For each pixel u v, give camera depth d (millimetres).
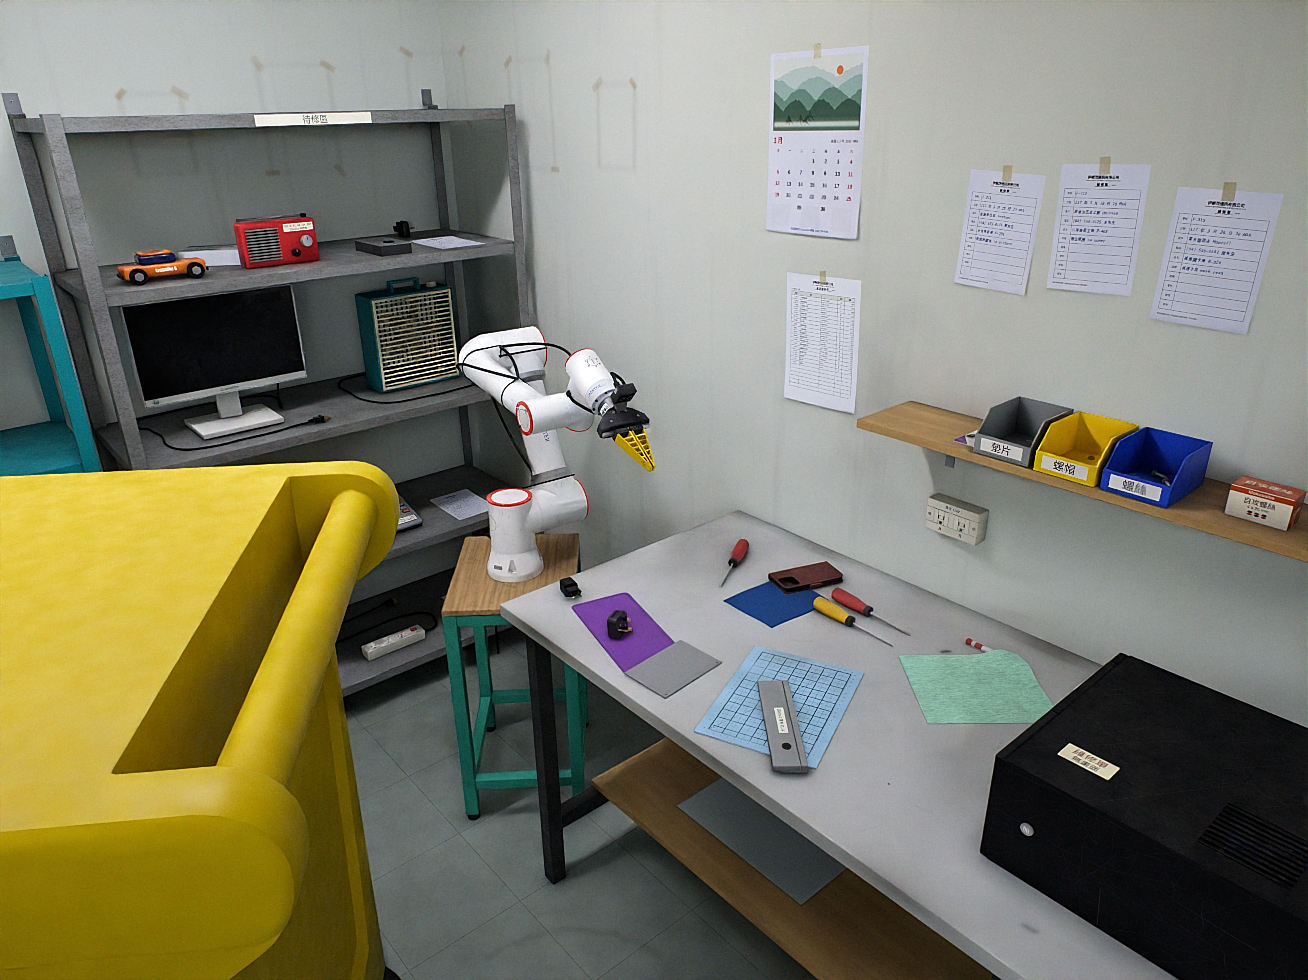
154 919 743
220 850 727
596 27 2370
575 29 2435
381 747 2795
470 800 2475
